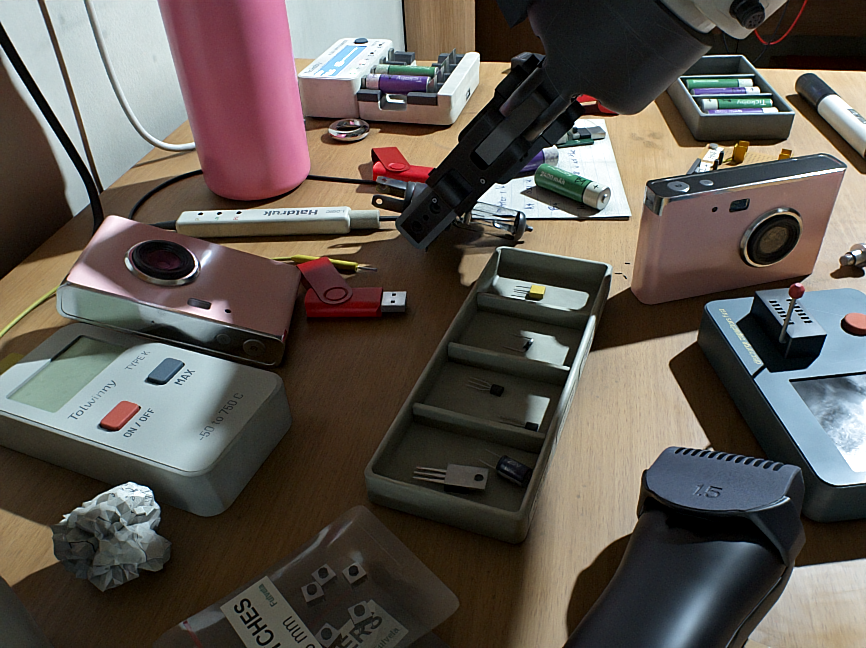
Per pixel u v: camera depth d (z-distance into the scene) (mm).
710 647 193
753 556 208
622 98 320
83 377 306
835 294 331
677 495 226
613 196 454
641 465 285
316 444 301
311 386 330
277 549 262
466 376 325
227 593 248
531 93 325
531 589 245
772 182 338
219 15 396
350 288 371
